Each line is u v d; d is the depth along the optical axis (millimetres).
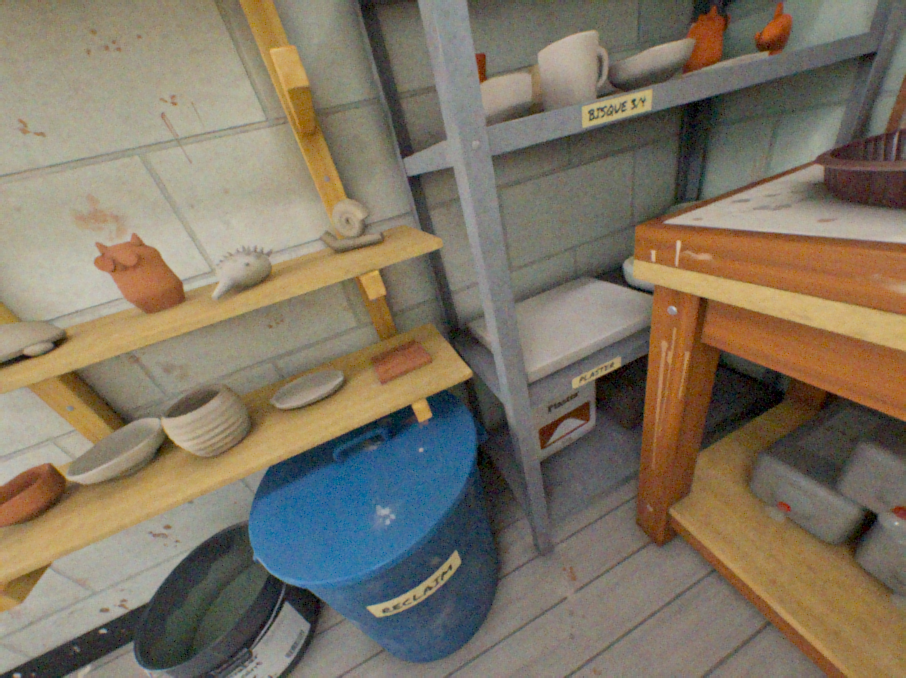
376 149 606
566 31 646
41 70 429
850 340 313
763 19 674
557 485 801
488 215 389
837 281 280
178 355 620
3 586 389
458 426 587
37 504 452
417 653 619
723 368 1008
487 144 357
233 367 665
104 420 587
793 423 756
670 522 687
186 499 435
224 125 516
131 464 482
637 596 675
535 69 549
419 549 452
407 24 550
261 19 460
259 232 590
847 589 501
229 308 365
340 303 693
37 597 703
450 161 395
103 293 543
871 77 541
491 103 403
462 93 328
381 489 502
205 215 552
